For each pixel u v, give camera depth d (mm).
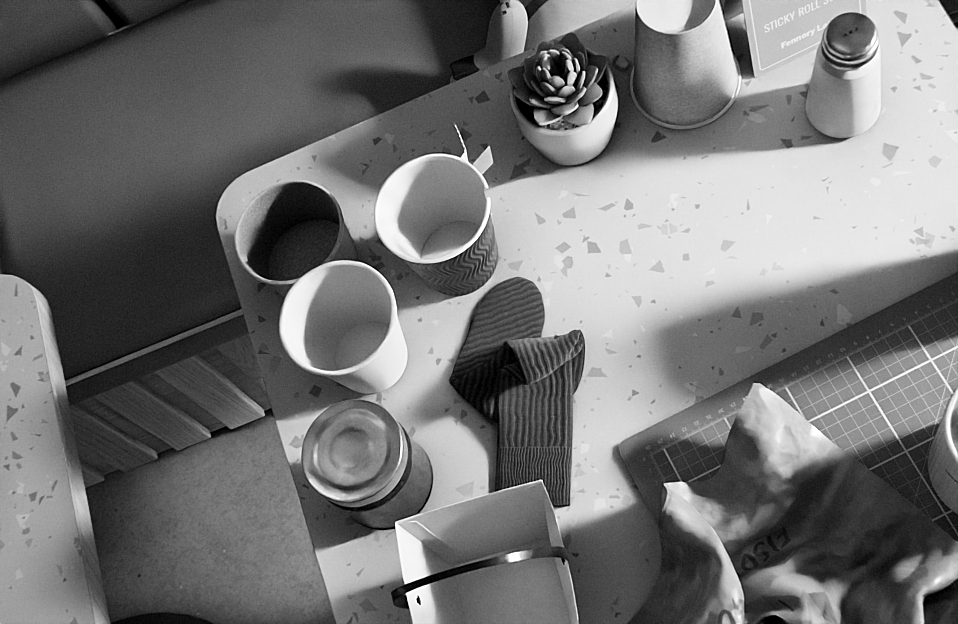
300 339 966
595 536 932
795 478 887
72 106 1559
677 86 992
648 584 912
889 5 1039
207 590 1774
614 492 941
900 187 981
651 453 943
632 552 923
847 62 916
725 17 1056
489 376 983
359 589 955
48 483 1041
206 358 1562
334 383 1020
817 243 978
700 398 953
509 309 1007
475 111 1084
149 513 1834
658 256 1002
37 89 1579
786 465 885
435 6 1503
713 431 939
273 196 1030
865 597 858
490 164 981
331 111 1480
